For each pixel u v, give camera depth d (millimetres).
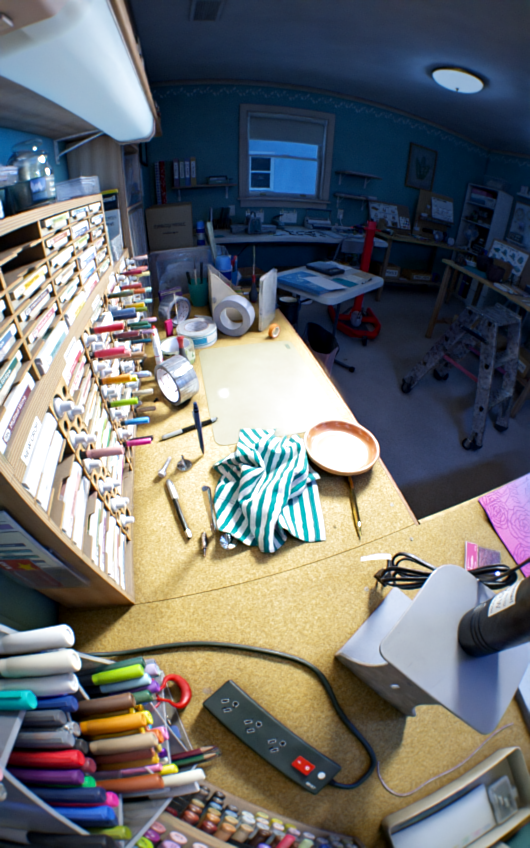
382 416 1874
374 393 2045
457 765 199
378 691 301
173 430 681
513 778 143
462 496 1423
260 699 312
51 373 276
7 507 197
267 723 267
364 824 156
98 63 116
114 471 468
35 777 60
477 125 1868
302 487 550
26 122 260
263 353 926
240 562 468
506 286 1794
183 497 555
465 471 1546
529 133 1420
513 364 1564
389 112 2252
